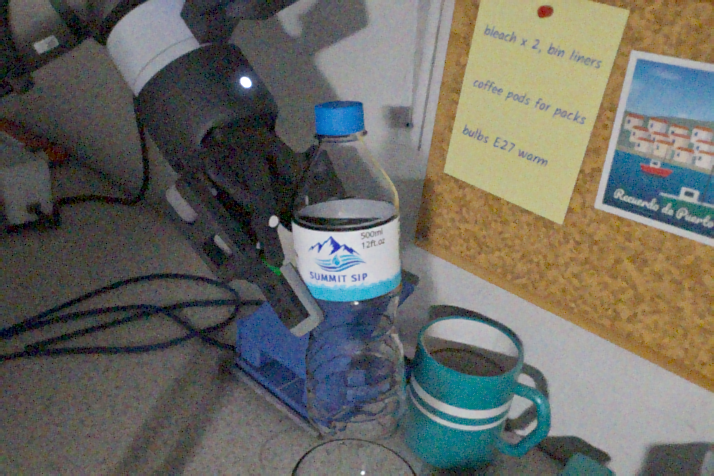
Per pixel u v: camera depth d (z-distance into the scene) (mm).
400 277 392
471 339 571
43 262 748
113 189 933
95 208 877
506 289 540
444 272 599
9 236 789
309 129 667
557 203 487
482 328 563
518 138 494
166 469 510
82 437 529
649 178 438
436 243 574
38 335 634
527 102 481
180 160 394
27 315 659
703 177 416
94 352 622
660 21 410
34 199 797
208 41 403
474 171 527
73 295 698
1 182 765
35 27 403
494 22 482
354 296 372
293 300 372
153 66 395
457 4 502
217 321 686
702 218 423
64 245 785
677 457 497
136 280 732
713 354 442
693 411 480
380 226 365
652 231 447
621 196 454
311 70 643
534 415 575
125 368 607
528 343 559
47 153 964
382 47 579
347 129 359
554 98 467
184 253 800
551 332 541
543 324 544
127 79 412
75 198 883
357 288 371
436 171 554
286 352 563
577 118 460
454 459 530
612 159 451
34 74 1044
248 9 391
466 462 532
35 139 1030
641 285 462
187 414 564
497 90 495
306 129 669
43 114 1061
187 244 820
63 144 1041
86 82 942
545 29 458
